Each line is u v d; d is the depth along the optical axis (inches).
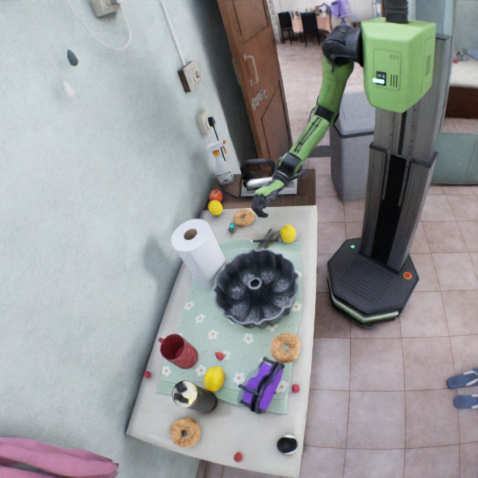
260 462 22.03
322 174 96.40
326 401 50.06
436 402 42.90
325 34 265.90
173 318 35.43
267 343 30.27
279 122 80.88
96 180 25.40
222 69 59.26
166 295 38.04
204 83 49.87
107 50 24.63
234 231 43.23
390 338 54.77
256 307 32.74
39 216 19.09
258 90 60.43
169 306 36.93
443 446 36.82
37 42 16.22
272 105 72.78
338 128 68.04
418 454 37.67
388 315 51.95
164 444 24.89
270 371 24.51
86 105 23.12
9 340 15.69
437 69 24.18
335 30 25.31
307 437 46.22
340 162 74.92
